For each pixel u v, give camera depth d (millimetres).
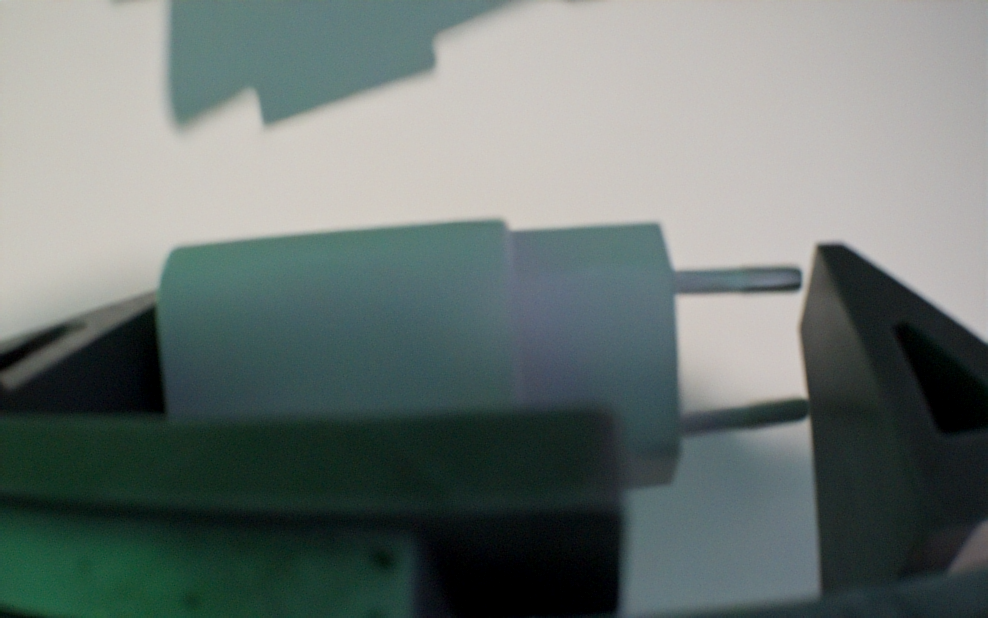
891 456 70
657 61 181
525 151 171
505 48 178
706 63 182
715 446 158
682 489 155
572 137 173
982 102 192
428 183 167
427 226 89
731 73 182
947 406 79
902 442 68
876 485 74
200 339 85
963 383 75
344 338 85
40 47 168
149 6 173
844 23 192
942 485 63
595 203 169
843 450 86
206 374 85
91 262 155
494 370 85
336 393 85
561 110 174
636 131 175
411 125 170
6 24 169
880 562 72
